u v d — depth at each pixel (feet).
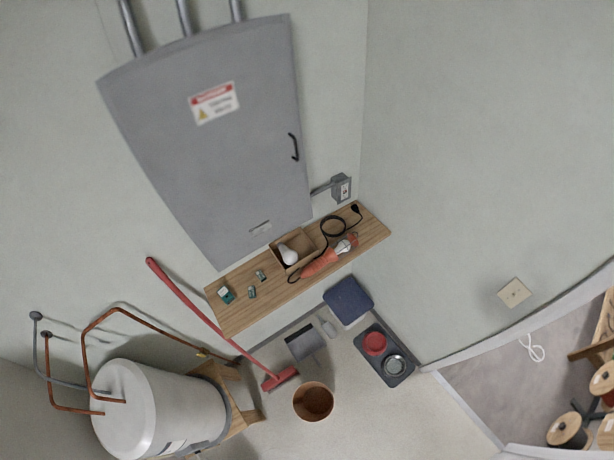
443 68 1.396
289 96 1.472
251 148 1.602
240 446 4.061
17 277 0.874
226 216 1.890
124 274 1.845
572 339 5.046
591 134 0.800
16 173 0.603
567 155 1.009
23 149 0.580
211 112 1.219
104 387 1.771
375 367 5.159
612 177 0.792
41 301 1.171
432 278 3.047
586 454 1.654
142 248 1.845
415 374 5.034
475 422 4.243
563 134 0.964
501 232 1.797
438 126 1.781
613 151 0.719
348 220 3.375
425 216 2.567
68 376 1.806
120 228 1.558
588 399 3.904
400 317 4.594
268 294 2.764
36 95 0.477
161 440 1.748
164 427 1.841
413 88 1.736
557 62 0.732
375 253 4.090
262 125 1.521
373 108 2.275
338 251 2.931
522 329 1.961
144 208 1.630
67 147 0.860
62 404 1.462
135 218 1.619
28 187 0.732
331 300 5.080
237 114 1.343
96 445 1.587
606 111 0.644
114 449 1.379
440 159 1.972
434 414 4.475
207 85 1.078
